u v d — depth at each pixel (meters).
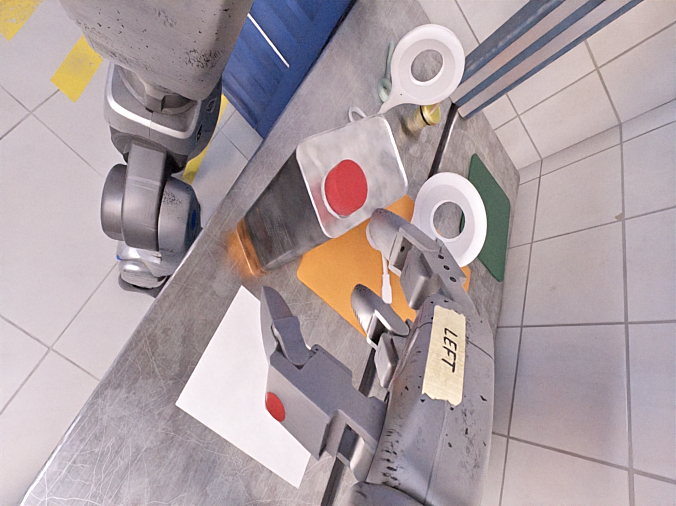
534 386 0.585
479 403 0.110
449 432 0.105
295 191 0.238
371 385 0.462
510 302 0.719
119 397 0.293
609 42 0.650
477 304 0.648
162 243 0.420
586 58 0.686
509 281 0.751
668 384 0.445
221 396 0.343
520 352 0.639
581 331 0.570
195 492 0.315
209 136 0.636
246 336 0.368
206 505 0.319
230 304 0.364
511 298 0.722
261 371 0.372
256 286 0.385
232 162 1.210
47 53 0.933
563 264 0.665
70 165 0.923
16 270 0.822
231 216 0.381
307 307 0.421
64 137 0.925
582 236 0.663
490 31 0.739
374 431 0.121
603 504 0.434
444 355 0.120
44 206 0.875
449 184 0.361
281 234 0.282
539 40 0.567
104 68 1.013
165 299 0.327
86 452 0.274
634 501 0.413
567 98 0.752
